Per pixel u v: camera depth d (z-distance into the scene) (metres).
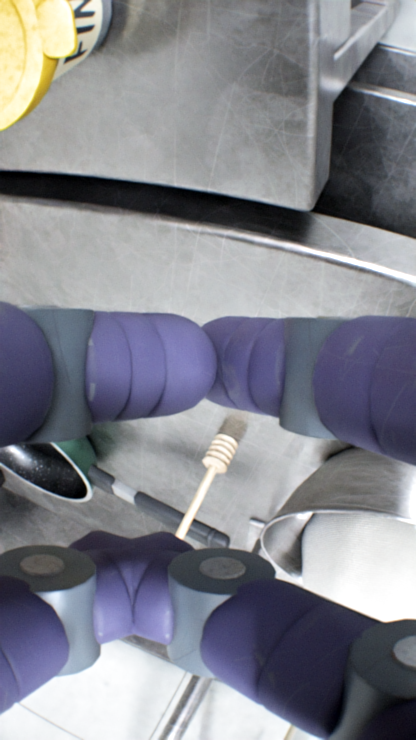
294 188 0.226
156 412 0.090
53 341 0.071
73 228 0.308
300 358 0.084
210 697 0.678
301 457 0.396
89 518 0.790
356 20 0.380
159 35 0.187
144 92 0.215
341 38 0.270
